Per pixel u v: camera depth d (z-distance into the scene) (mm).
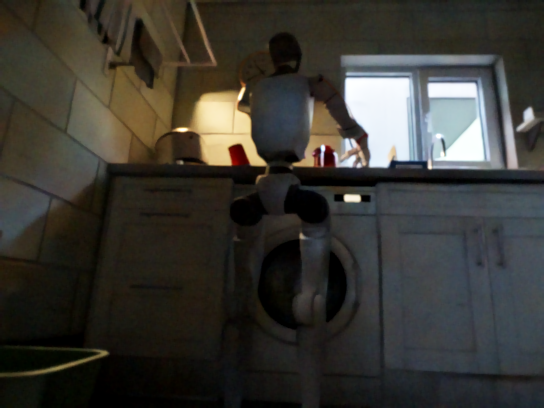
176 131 1841
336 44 2343
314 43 2354
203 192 1518
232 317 1096
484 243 1392
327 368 1334
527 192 1437
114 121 1576
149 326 1387
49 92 1173
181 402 1319
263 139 1190
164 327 1383
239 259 1175
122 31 1135
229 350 1073
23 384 587
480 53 2269
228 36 2405
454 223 1419
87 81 1376
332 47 2339
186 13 2487
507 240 1398
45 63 1152
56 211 1220
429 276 1379
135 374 1398
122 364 1410
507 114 2178
